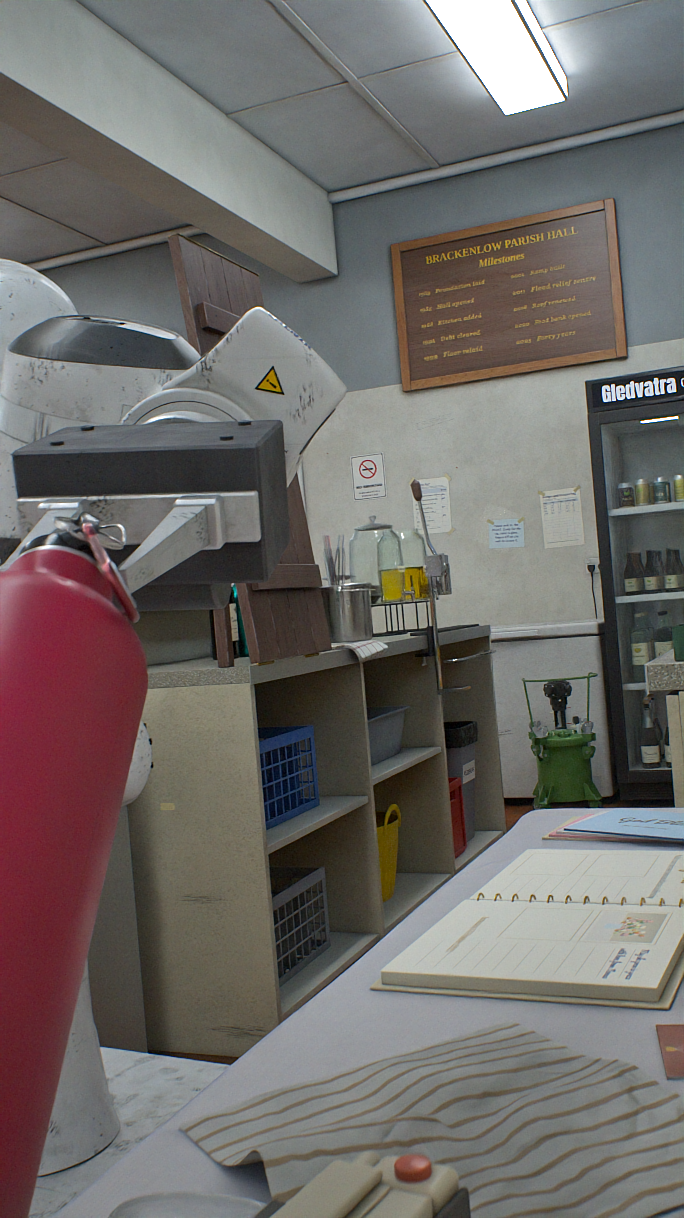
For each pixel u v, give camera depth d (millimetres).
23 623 332
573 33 4721
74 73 4116
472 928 903
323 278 6367
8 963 265
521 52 4637
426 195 6128
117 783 330
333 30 4532
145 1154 594
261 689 3332
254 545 492
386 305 6235
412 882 3770
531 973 785
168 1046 2706
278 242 5681
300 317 6432
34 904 278
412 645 3617
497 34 4471
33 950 272
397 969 818
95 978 2432
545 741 5009
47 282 850
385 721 3592
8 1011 259
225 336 564
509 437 6001
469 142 5765
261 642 2605
